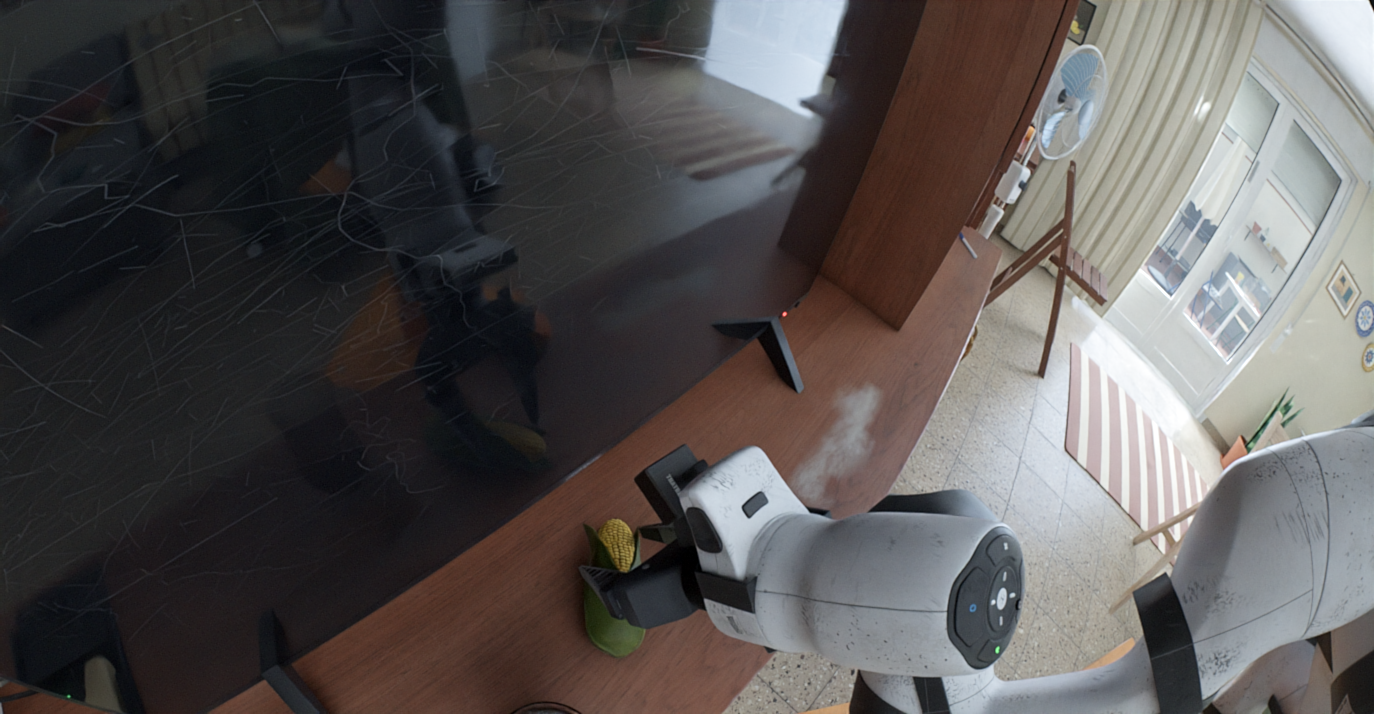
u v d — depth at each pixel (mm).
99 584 167
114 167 99
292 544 263
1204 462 1347
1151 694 101
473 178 199
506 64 172
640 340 412
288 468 226
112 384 134
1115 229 1762
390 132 160
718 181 335
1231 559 81
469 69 163
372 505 298
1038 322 1901
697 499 284
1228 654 66
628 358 418
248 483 212
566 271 285
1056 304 1462
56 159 83
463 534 419
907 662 173
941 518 197
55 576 144
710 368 603
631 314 372
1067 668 823
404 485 309
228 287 152
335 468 252
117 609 183
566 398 387
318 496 255
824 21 288
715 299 471
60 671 164
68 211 94
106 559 165
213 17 94
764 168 370
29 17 54
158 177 111
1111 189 1684
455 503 372
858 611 195
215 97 110
